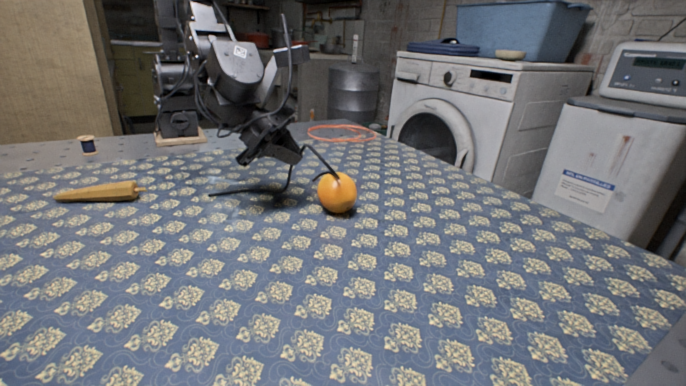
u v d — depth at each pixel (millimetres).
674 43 961
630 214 964
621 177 961
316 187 615
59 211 480
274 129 444
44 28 902
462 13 1400
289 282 373
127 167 644
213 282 365
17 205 488
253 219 494
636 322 351
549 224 540
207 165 680
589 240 501
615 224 995
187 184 591
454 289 380
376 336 312
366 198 585
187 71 680
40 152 689
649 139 893
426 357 295
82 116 1023
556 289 392
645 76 1009
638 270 438
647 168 909
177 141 783
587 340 324
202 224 473
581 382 282
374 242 458
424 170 736
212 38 473
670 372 298
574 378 285
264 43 3316
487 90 1112
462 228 510
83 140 673
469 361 294
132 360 274
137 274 369
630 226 977
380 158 792
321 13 3041
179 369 269
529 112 1131
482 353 302
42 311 314
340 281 380
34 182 560
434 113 1281
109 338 292
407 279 391
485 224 526
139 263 386
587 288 397
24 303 321
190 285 359
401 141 1496
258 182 619
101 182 576
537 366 294
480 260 435
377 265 412
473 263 428
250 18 4271
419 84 1379
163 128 771
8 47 879
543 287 393
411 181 672
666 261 462
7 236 418
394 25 2306
